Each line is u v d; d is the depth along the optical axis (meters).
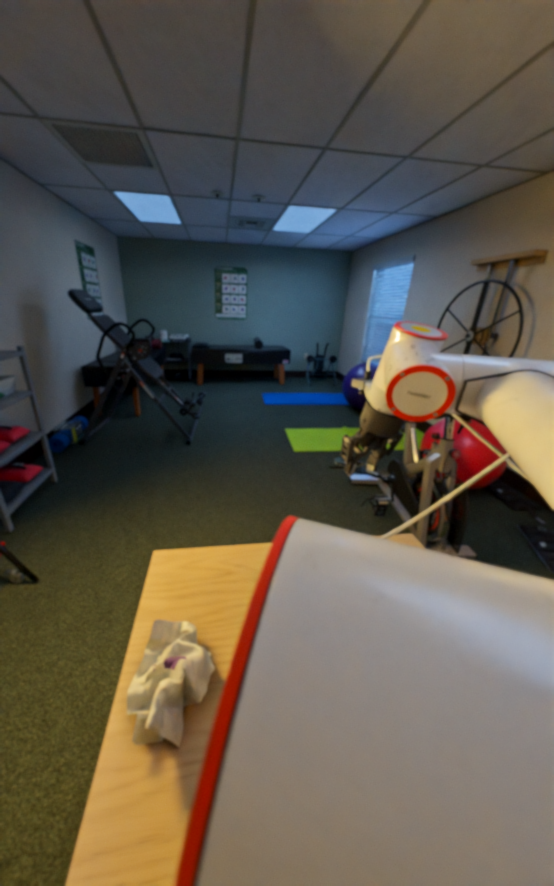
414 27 1.141
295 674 0.060
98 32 1.206
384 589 0.074
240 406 4.372
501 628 0.066
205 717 0.488
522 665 0.060
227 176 2.528
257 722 0.056
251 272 5.457
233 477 2.565
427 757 0.051
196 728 0.475
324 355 5.766
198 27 1.174
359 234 4.314
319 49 1.253
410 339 0.443
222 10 1.103
